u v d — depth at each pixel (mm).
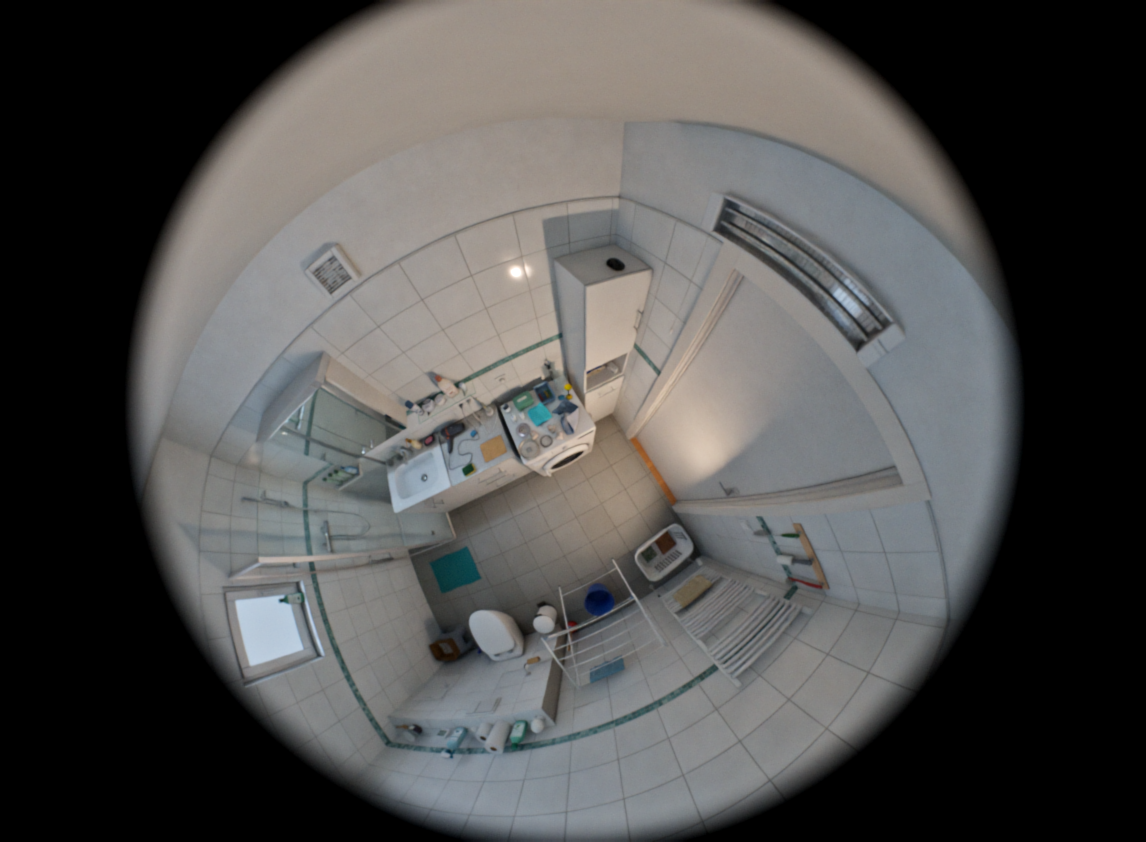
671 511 1979
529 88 128
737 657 438
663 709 375
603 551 1842
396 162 282
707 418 1133
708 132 268
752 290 561
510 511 2043
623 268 837
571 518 2005
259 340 302
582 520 1993
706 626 763
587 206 738
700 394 1109
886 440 223
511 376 1521
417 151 290
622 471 2202
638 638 1034
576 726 397
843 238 186
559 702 604
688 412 1288
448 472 1403
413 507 1344
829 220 191
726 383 894
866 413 311
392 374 923
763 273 435
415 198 415
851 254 188
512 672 864
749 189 316
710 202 380
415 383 1070
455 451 1476
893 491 195
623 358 1561
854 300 200
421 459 1504
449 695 589
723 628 715
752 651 416
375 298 596
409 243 531
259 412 423
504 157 440
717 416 1045
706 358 949
